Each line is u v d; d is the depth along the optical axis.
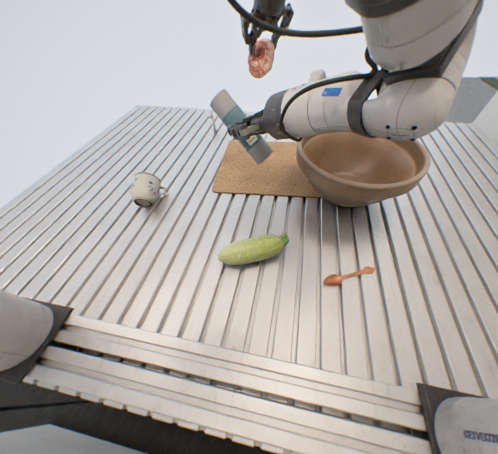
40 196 0.582
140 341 0.310
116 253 0.454
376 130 0.236
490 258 0.428
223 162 0.652
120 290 0.400
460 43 0.169
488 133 0.815
